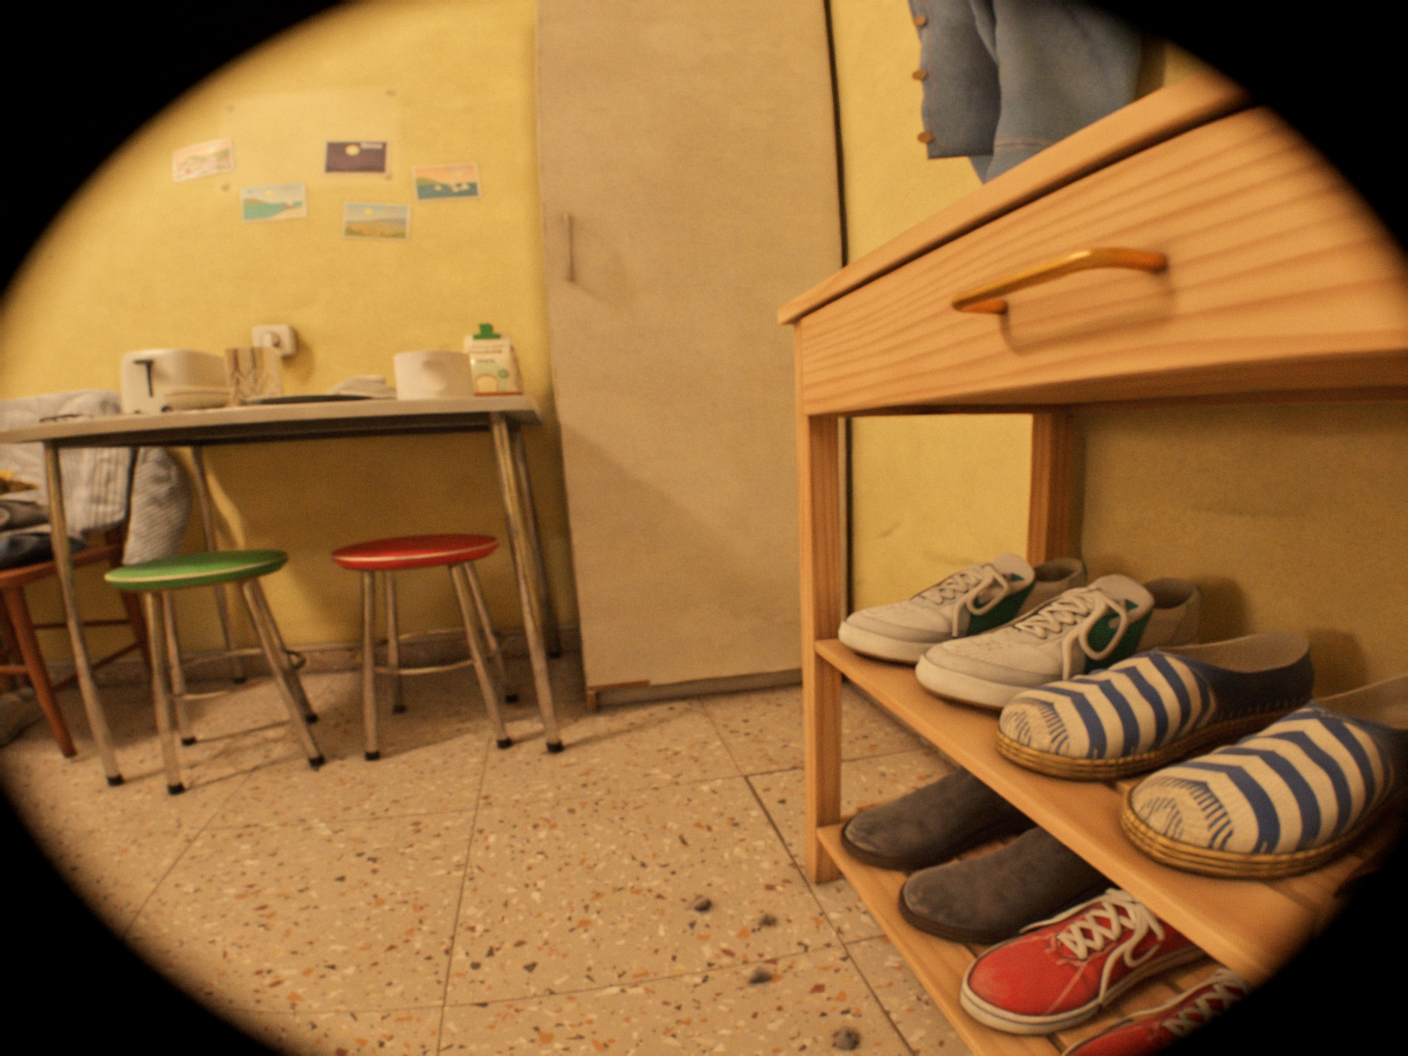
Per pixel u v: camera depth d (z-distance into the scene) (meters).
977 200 0.327
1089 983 0.429
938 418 0.994
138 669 1.472
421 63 1.342
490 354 1.387
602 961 0.633
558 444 1.605
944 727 0.465
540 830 0.888
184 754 1.106
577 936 0.672
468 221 1.453
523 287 1.512
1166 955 0.457
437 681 1.505
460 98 1.383
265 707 1.346
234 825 0.879
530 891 0.752
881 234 1.085
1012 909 0.532
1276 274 0.190
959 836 0.664
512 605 1.661
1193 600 0.525
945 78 0.594
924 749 1.095
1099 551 0.709
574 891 0.752
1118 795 0.357
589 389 1.159
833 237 1.196
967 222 0.340
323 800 0.963
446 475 1.562
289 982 0.575
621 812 0.933
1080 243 0.272
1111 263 0.230
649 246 1.129
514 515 1.052
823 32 1.105
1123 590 0.521
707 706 1.315
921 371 0.416
